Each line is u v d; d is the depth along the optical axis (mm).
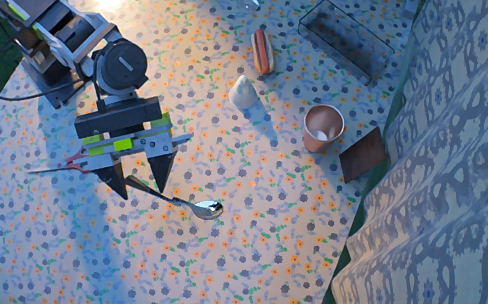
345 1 1132
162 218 915
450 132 514
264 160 964
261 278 871
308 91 1027
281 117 1002
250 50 1067
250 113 1005
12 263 867
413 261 447
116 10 1118
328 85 1033
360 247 802
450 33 734
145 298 852
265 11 1113
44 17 595
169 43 1075
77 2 1133
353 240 835
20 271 861
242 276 872
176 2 1125
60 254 880
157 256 885
